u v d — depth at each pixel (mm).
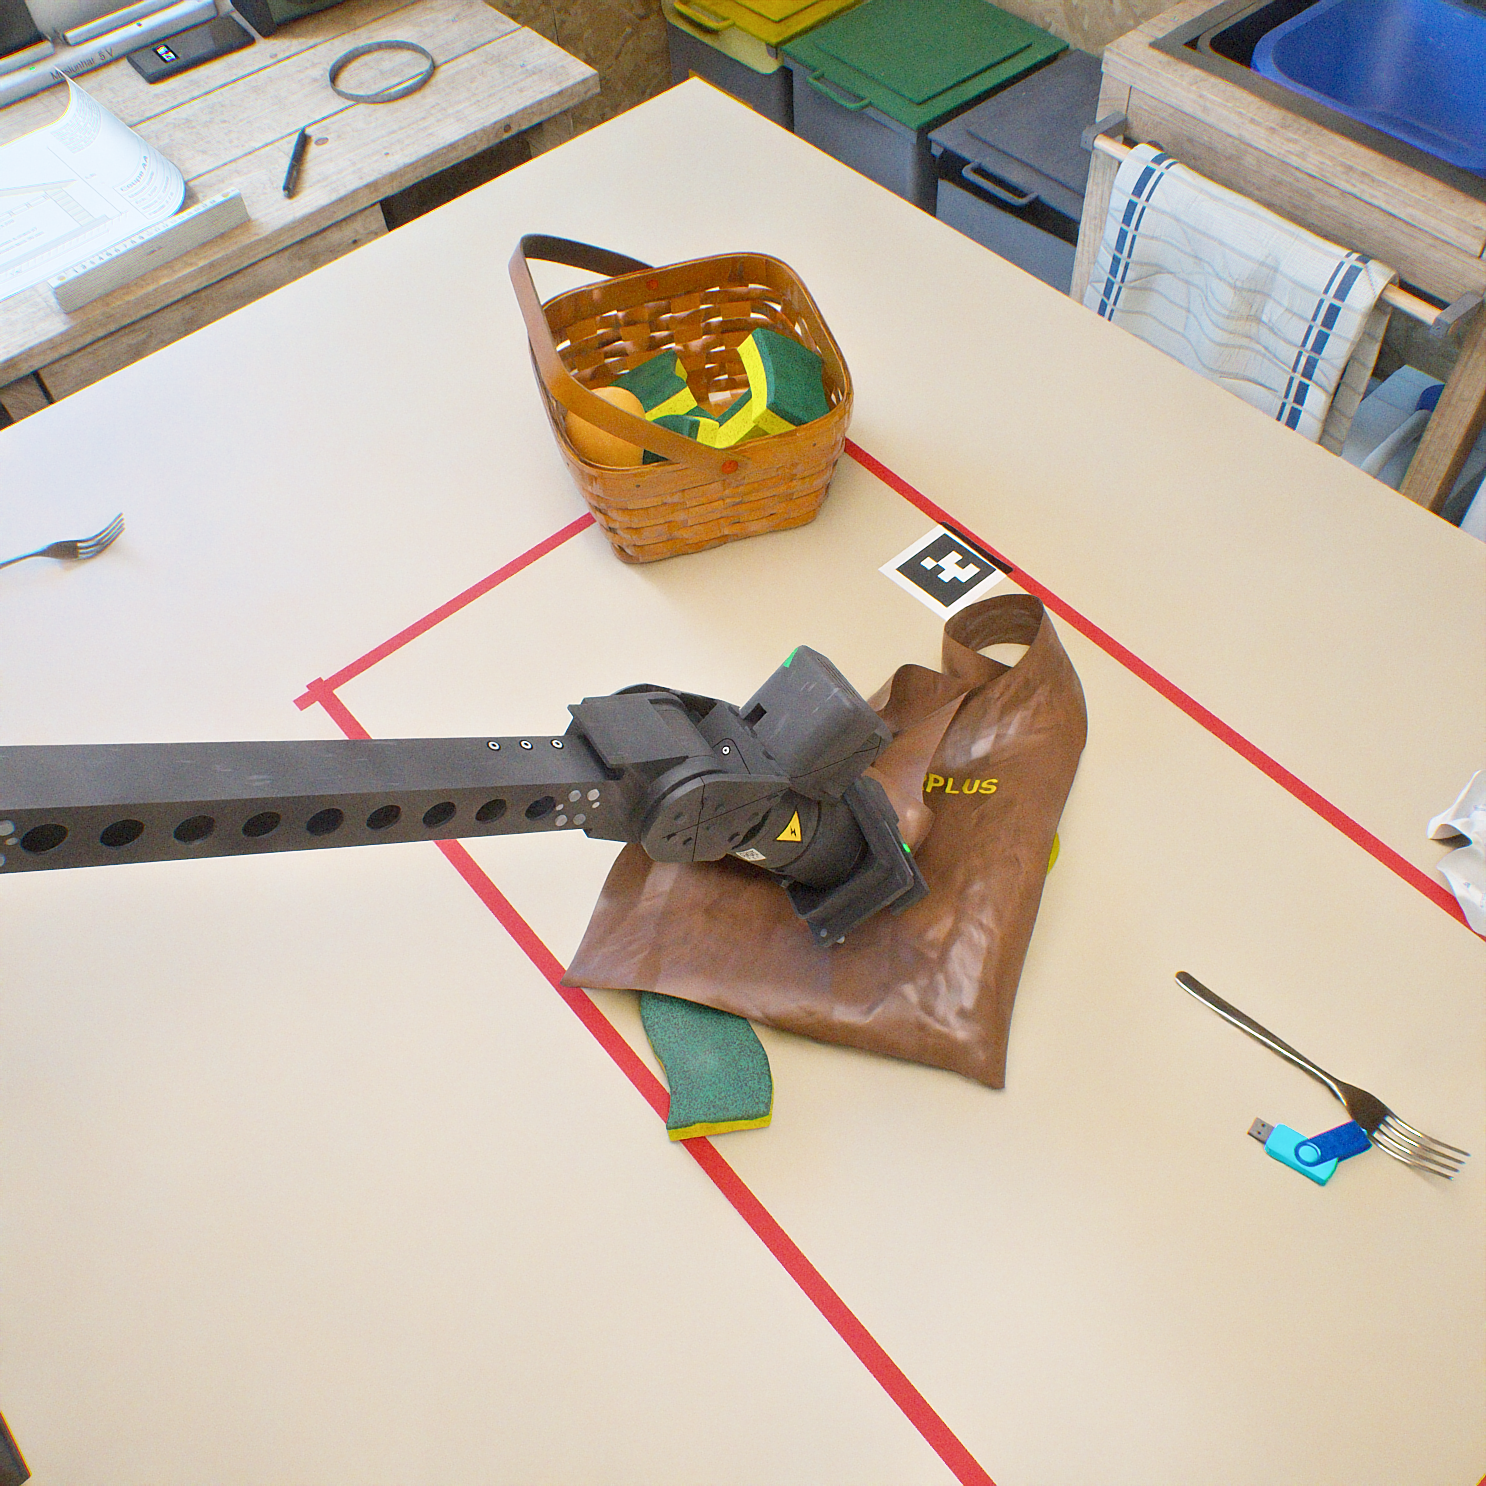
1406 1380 780
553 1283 838
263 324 1391
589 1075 913
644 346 1235
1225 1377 786
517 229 1457
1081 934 950
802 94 2246
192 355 1369
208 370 1354
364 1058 929
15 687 1136
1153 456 1209
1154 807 1005
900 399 1271
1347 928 941
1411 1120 864
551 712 1088
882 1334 810
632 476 1053
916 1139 875
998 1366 797
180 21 1857
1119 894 966
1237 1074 887
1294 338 1446
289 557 1202
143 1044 945
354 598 1170
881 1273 830
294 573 1191
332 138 1695
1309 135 1389
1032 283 1355
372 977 964
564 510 1215
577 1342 818
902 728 1044
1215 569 1131
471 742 632
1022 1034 911
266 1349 826
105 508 1251
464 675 1114
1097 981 930
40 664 1148
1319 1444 764
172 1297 847
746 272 1208
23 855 496
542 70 1756
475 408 1299
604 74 2545
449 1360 816
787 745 731
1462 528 1517
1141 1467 763
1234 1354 793
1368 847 975
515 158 2531
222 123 1730
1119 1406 781
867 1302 821
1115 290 1597
